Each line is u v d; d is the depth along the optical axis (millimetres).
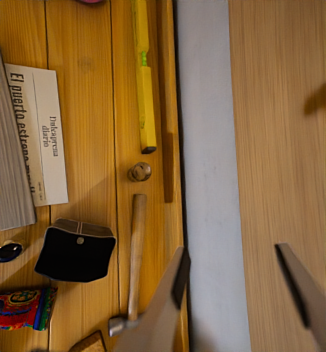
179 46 446
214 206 334
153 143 422
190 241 415
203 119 360
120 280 424
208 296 357
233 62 267
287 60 198
